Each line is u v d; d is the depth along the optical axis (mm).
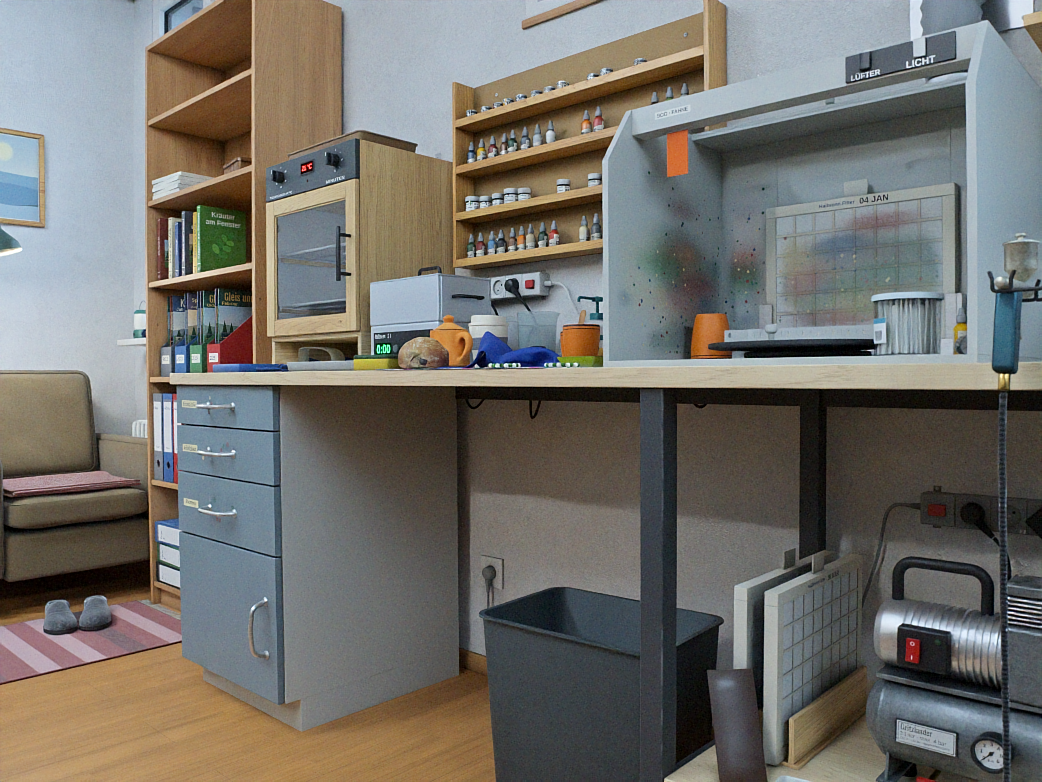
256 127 2500
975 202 1006
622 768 1429
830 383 1006
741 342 1252
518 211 2154
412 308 1976
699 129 1840
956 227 1359
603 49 2013
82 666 2386
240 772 1747
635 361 1354
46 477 3221
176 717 2031
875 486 1602
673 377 1157
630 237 1433
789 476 1722
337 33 2712
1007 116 1130
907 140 1423
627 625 1718
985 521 1432
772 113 1730
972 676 1057
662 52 1900
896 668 1151
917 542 1551
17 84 3507
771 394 1666
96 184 3765
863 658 1623
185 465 2198
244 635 2006
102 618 2727
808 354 1247
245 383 1946
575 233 2084
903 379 948
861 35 1599
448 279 1931
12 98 3494
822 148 1525
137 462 3270
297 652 1946
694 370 1134
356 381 1651
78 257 3712
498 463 2292
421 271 2083
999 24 1429
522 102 2098
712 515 1846
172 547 2958
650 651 1203
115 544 3096
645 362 1341
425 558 2240
